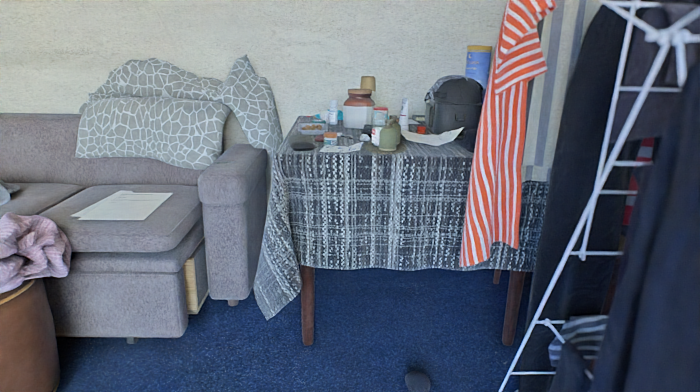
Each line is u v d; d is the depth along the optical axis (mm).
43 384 1267
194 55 2068
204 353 1543
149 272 1480
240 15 2024
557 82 1162
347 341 1627
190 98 1969
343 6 2025
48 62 2058
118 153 1885
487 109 1147
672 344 527
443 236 1423
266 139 1991
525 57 1081
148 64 2017
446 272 2164
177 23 2026
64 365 1464
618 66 892
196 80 2037
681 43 590
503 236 1275
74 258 1473
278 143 2087
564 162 967
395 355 1557
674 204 520
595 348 992
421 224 1403
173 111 1856
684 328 511
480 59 1933
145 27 2027
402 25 2056
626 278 592
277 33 2051
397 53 2091
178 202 1693
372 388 1401
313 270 1518
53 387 1318
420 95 2150
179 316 1520
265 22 2036
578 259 1037
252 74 2056
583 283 1057
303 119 2012
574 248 1019
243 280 1743
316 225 1396
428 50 2091
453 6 2038
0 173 1986
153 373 1440
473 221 1206
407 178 1355
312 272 1516
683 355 510
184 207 1660
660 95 772
